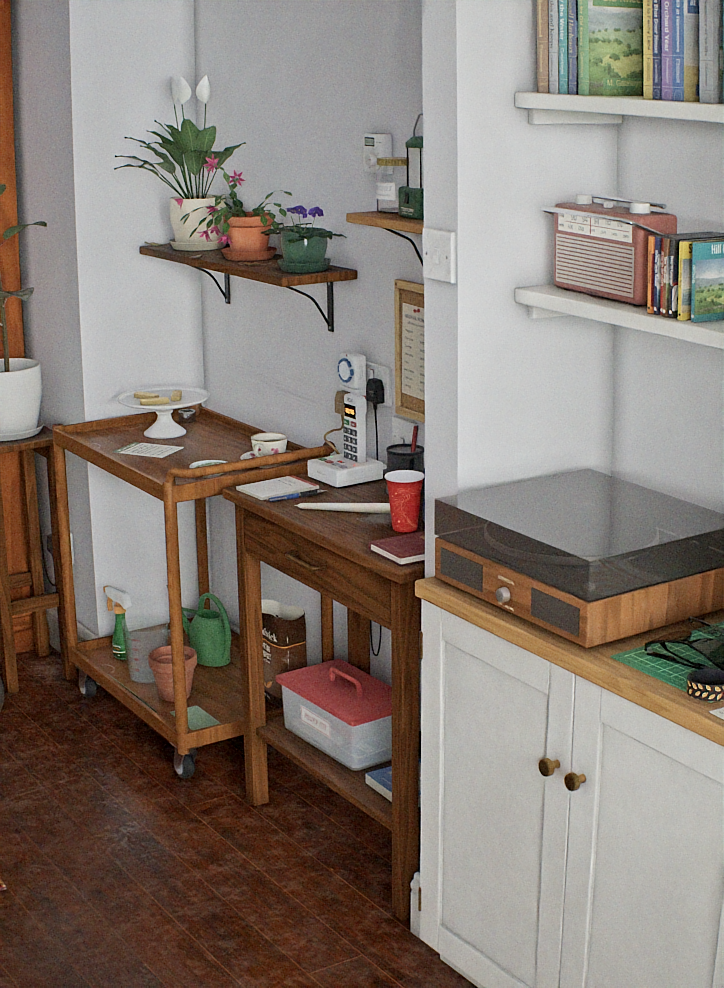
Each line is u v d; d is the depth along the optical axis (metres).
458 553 2.671
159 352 4.255
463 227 2.642
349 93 3.493
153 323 4.224
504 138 2.643
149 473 3.723
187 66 4.086
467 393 2.731
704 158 2.601
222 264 3.721
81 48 3.911
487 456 2.789
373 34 3.370
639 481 2.897
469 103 2.587
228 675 4.114
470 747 2.738
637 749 2.349
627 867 2.413
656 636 2.485
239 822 3.598
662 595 2.481
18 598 4.596
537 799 2.592
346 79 3.493
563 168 2.728
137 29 3.981
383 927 3.152
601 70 2.505
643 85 2.561
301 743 3.538
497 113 2.623
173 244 3.991
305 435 3.923
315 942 3.099
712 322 2.401
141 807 3.670
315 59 3.588
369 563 3.007
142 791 3.750
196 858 3.435
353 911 3.214
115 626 4.208
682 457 2.786
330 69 3.542
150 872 3.373
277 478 3.526
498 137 2.636
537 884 2.631
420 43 3.230
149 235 4.153
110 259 4.109
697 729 2.193
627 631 2.457
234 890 3.300
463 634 2.685
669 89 2.342
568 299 2.611
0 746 3.989
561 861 2.547
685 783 2.266
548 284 2.771
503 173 2.660
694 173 2.628
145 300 4.194
